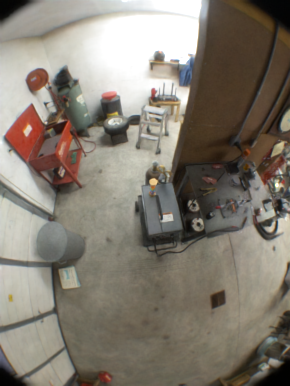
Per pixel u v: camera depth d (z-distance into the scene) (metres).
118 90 2.385
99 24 0.888
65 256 1.232
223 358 0.635
